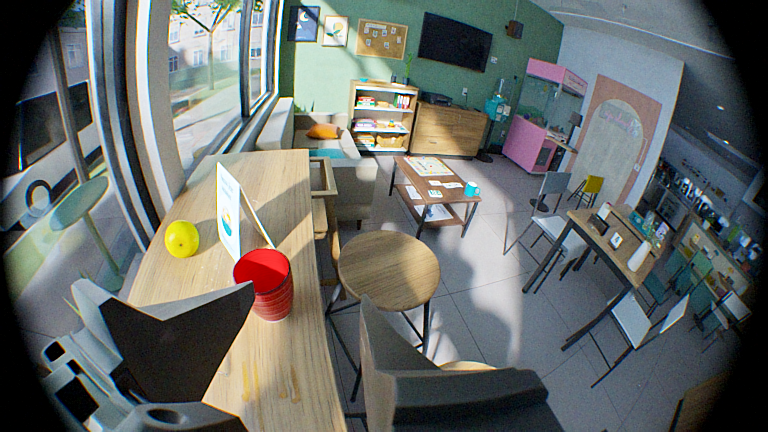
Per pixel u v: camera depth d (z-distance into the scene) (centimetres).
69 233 103.4
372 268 73.1
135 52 21.7
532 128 336.1
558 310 148.5
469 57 287.3
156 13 20.4
